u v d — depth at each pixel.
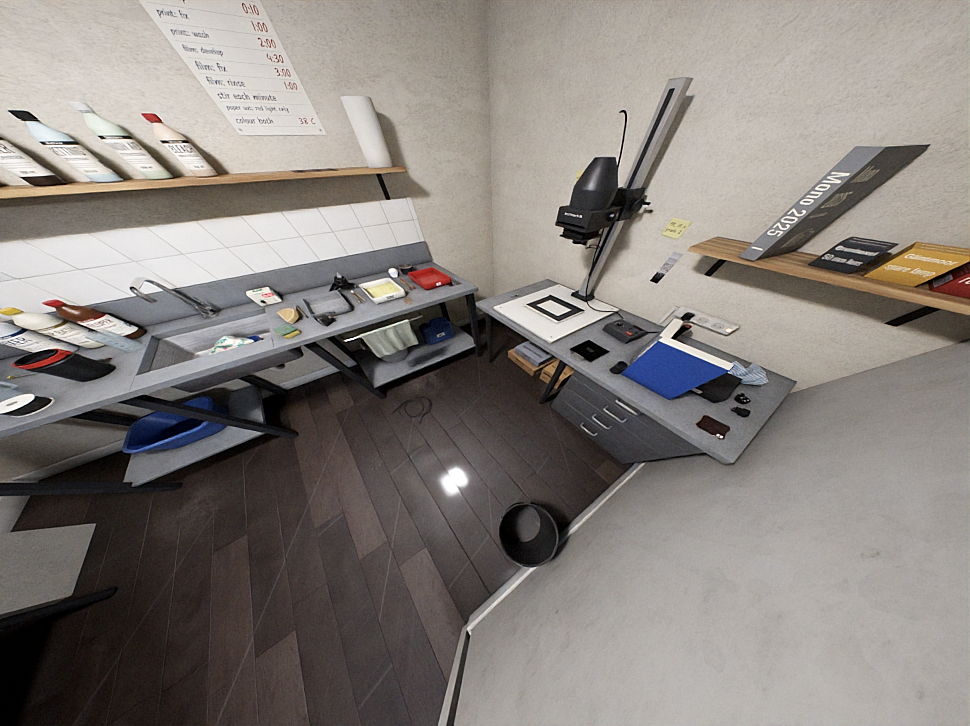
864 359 0.715
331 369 1.845
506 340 2.166
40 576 0.938
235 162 0.847
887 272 0.524
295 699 0.779
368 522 1.140
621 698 0.353
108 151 0.707
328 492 1.240
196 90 0.708
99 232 0.804
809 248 0.664
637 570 0.574
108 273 0.882
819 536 0.382
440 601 0.941
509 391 1.725
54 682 0.810
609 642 0.449
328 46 0.770
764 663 0.291
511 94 1.012
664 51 0.644
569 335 1.097
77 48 0.586
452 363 1.950
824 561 0.347
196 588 0.978
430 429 1.505
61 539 1.037
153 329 1.027
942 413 0.438
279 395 1.725
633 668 0.380
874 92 0.480
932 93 0.443
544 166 1.099
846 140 0.531
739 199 0.707
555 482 1.262
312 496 1.227
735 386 0.804
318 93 0.830
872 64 0.466
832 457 0.508
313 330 1.006
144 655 0.851
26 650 0.862
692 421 0.756
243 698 0.782
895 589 0.277
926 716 0.200
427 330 1.677
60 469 1.322
